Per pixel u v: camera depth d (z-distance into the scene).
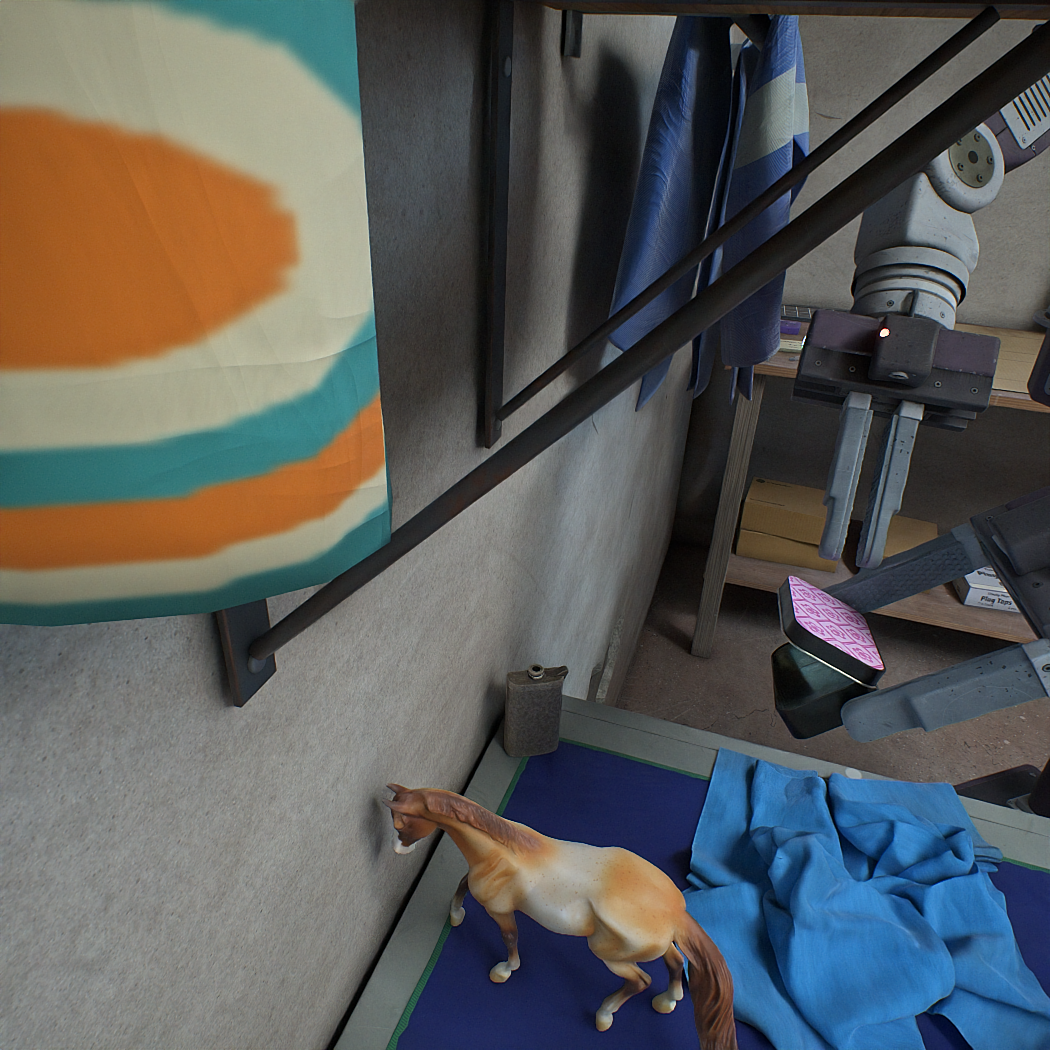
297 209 0.074
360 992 0.510
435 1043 0.468
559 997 0.495
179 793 0.286
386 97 0.330
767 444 2.228
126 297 0.071
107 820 0.252
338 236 0.080
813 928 0.508
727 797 0.642
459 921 0.528
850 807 0.603
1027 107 0.524
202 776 0.297
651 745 0.694
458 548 0.529
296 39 0.068
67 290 0.069
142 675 0.253
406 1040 0.469
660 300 0.692
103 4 0.060
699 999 0.429
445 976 0.504
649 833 0.609
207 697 0.291
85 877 0.247
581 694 1.216
